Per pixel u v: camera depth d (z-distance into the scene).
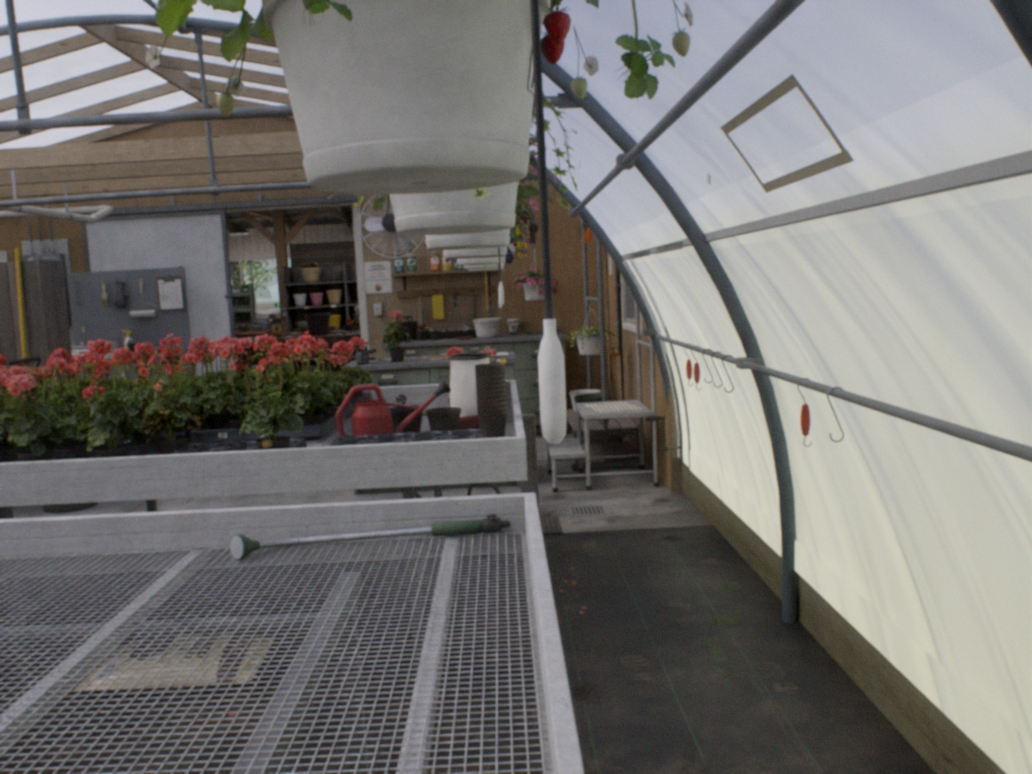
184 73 7.276
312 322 10.252
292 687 1.396
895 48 1.401
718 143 2.476
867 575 2.777
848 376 2.550
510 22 0.724
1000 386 1.724
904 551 2.476
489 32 0.711
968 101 1.325
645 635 3.392
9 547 2.093
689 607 3.657
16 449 3.075
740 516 4.186
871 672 2.758
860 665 2.845
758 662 3.101
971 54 1.246
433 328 8.508
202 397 3.785
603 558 4.367
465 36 0.700
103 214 7.445
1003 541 1.918
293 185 5.477
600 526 4.943
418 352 7.887
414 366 5.870
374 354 8.529
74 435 3.021
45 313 6.385
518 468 2.907
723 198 2.778
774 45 1.760
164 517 2.089
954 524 2.139
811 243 2.334
